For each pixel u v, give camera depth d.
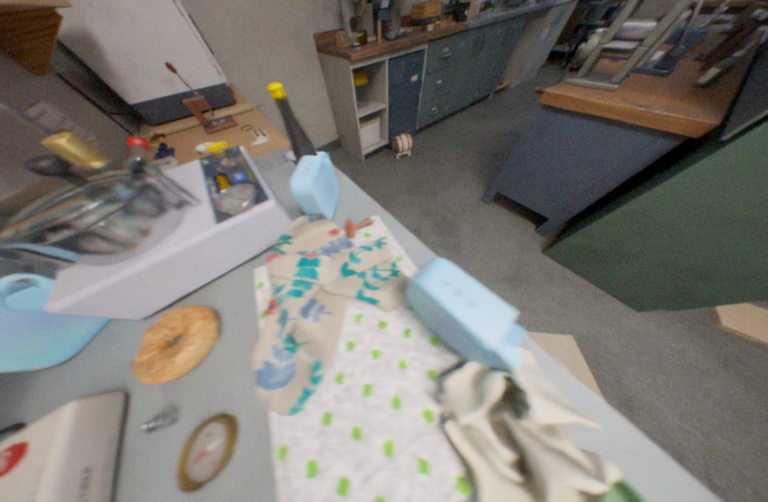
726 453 0.689
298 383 0.184
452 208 1.519
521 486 0.148
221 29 1.173
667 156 0.879
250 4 1.183
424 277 0.155
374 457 0.160
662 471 0.149
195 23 0.994
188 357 0.198
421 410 0.175
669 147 0.720
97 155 0.237
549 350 0.906
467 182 1.703
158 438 0.178
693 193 0.653
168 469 0.166
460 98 2.321
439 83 1.933
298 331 0.207
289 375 0.192
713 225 0.657
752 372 0.816
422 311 0.196
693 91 0.763
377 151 2.083
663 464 0.151
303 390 0.179
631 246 0.856
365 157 2.026
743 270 0.661
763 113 0.498
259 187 0.266
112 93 0.940
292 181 0.257
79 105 0.675
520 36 2.636
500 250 1.256
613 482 0.133
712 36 1.209
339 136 2.127
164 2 0.732
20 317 0.189
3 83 0.475
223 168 0.303
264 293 0.256
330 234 0.310
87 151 0.229
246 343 0.223
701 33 0.774
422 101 1.945
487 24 1.835
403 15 1.781
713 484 0.650
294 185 0.257
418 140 2.226
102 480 0.154
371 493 0.148
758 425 0.724
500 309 0.134
